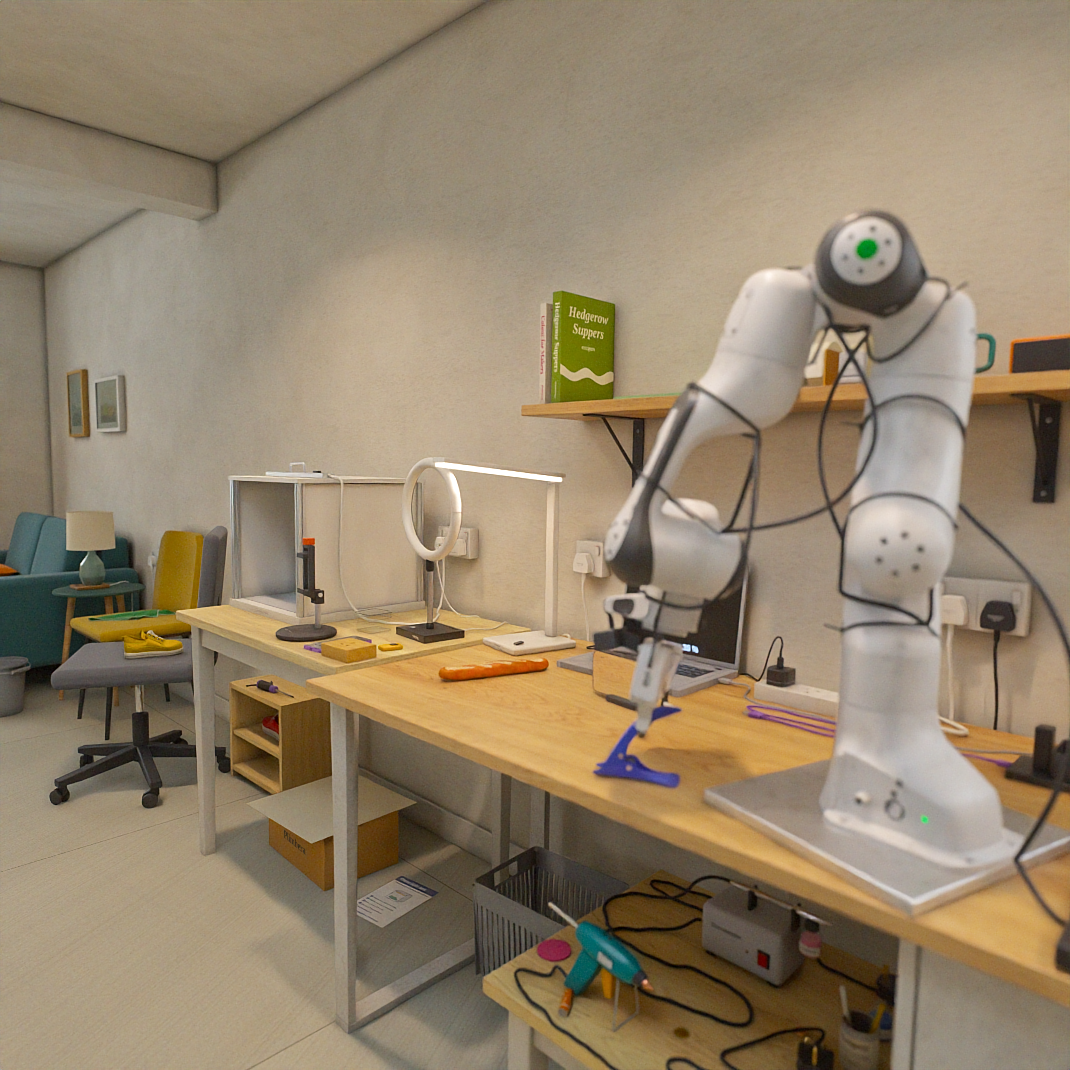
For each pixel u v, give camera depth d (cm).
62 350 503.1
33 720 354.1
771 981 126.6
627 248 186.6
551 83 200.5
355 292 267.5
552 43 199.5
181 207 331.9
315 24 227.9
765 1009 121.9
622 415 176.8
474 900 174.0
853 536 87.2
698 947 137.5
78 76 260.9
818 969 131.9
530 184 207.6
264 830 251.5
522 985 126.7
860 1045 108.3
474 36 219.5
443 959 184.0
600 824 202.5
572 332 178.1
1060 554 128.7
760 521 166.2
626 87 184.3
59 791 268.2
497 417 221.4
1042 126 127.3
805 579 159.8
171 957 186.3
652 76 179.1
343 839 159.0
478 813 236.7
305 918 203.2
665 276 179.5
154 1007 169.2
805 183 155.4
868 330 94.5
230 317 334.3
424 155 237.7
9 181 360.5
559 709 141.6
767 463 164.3
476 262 224.0
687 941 139.2
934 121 138.4
